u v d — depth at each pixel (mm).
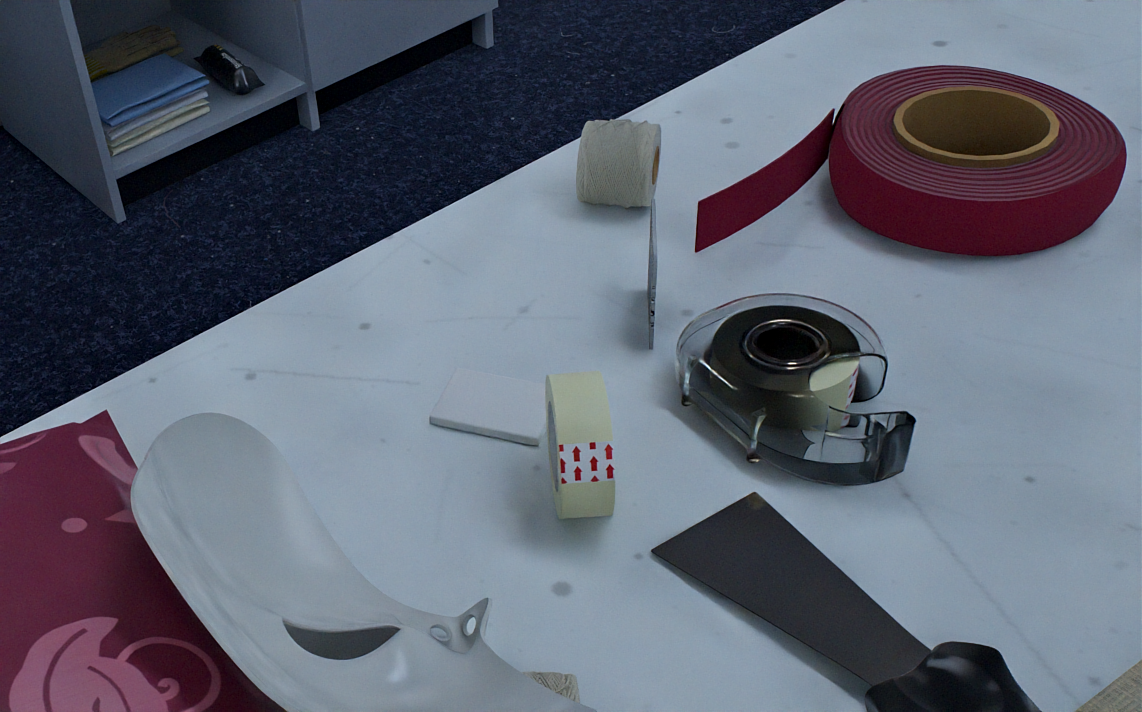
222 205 2209
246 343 619
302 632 479
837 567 454
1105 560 444
